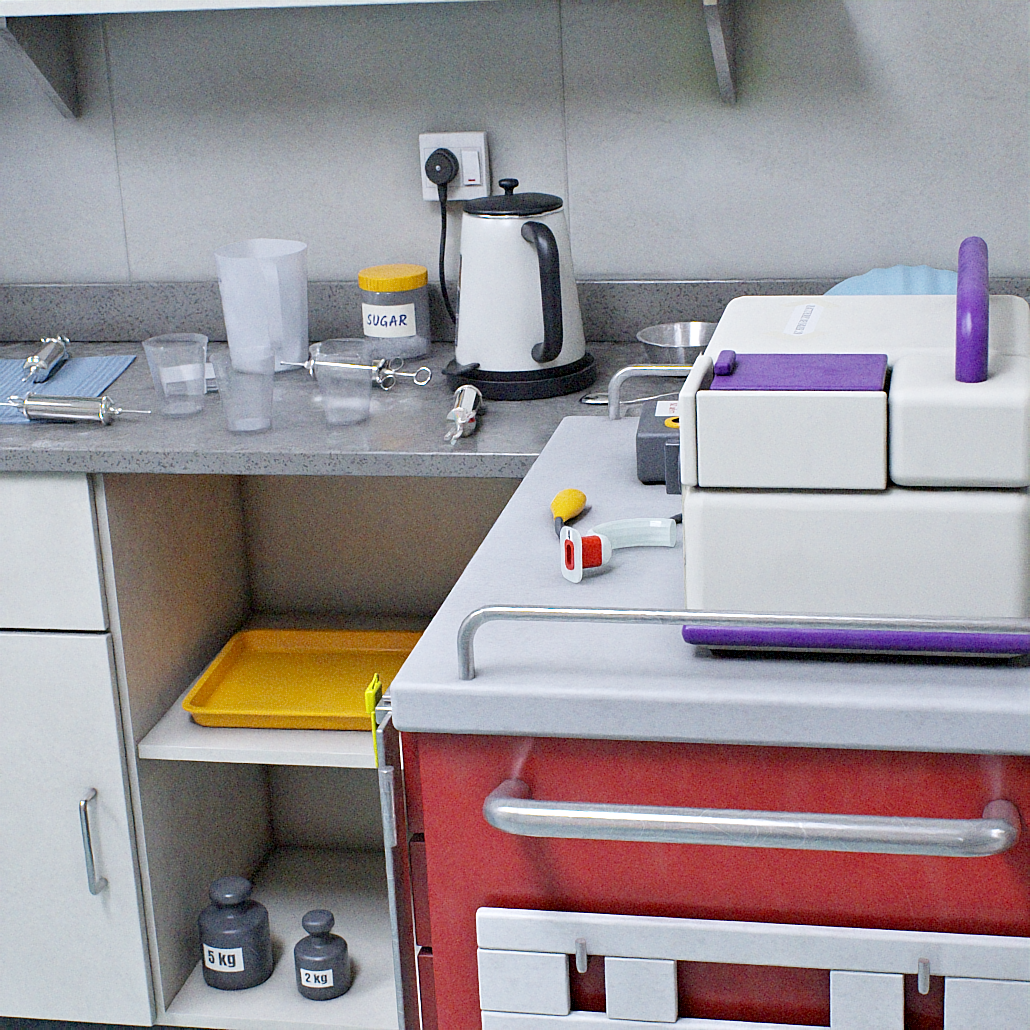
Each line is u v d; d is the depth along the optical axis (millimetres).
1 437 2475
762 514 1480
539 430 2390
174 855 2699
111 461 2413
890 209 2648
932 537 1461
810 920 1528
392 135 2745
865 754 1479
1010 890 1490
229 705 2661
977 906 1499
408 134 2740
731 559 1496
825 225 2670
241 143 2789
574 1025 1568
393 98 2729
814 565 1485
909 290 2514
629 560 1736
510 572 1723
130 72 2788
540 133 2705
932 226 2644
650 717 1486
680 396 1467
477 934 1563
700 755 1504
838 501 1469
